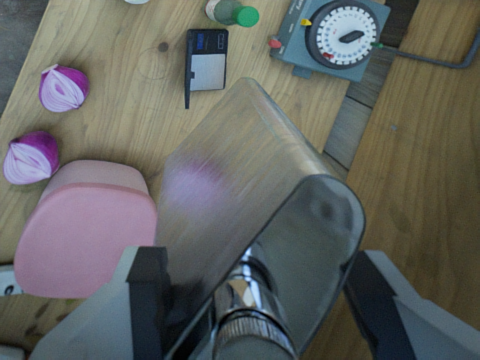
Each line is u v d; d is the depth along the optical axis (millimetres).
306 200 80
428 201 399
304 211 80
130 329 83
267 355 67
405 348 73
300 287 80
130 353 82
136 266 92
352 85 562
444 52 436
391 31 533
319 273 80
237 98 162
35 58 419
